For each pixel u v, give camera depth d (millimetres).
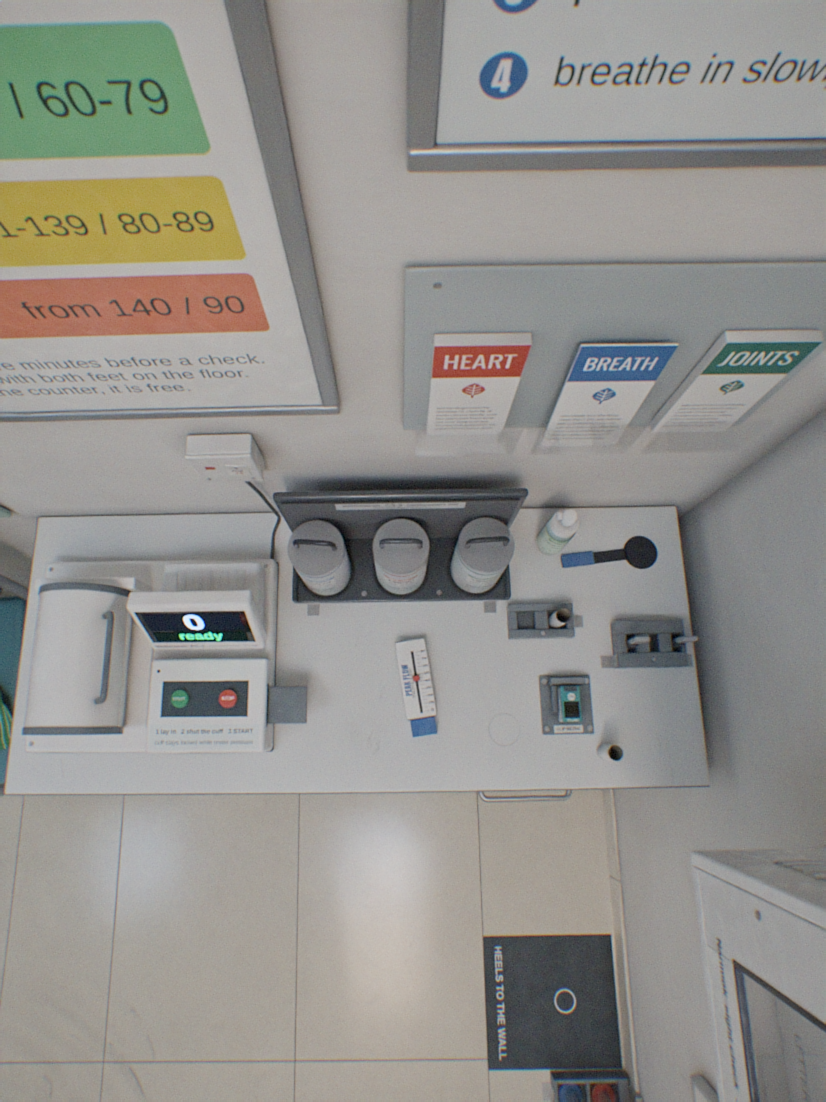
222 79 391
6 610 1446
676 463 1018
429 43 367
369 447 946
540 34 367
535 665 1141
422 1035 1650
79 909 1732
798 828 913
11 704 1395
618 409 765
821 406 836
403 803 1792
